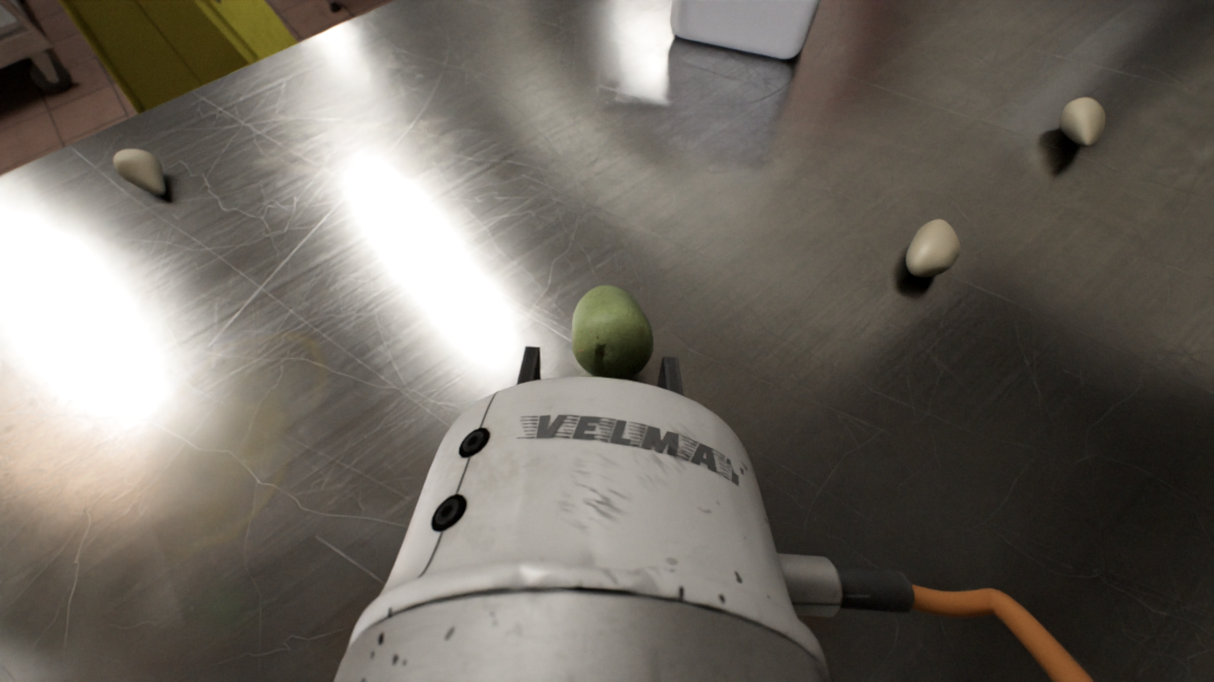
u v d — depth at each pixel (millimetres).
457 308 186
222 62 784
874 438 158
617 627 55
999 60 236
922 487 150
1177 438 153
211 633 141
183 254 204
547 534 77
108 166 230
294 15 1846
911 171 207
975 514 146
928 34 247
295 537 152
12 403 177
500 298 188
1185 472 149
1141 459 151
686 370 171
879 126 220
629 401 102
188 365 180
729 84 237
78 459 166
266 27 867
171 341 185
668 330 178
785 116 225
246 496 158
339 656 137
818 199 203
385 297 190
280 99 246
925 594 98
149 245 207
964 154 210
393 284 193
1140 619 133
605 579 59
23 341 188
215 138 235
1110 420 157
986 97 225
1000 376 165
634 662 52
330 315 188
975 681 128
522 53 255
